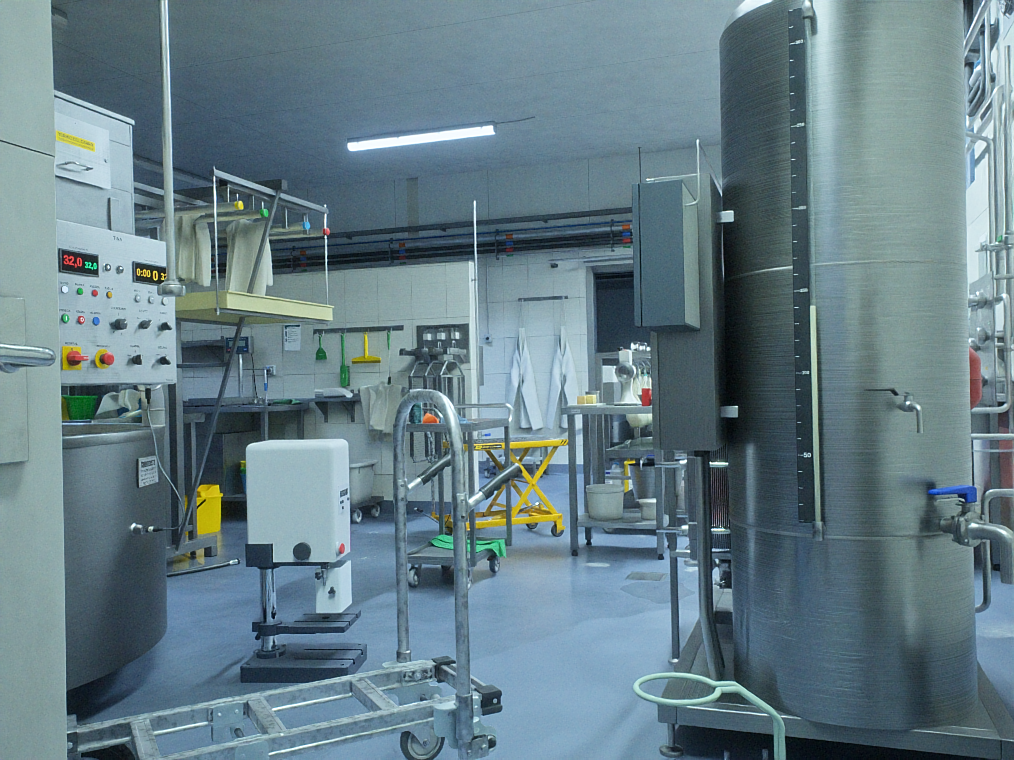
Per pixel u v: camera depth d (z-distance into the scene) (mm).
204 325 7488
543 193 9742
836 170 2185
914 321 2171
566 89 7297
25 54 892
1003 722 2205
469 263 6722
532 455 9805
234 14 5717
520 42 6275
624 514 5383
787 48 2243
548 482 8992
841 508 2187
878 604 2169
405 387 6751
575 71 6882
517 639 3506
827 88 2192
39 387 897
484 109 7773
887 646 2167
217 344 7220
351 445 7046
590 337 9578
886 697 2167
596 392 5421
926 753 2387
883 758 2360
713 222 2370
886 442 2164
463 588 2013
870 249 2167
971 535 2117
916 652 2170
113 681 3130
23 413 873
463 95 7386
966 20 5150
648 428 7401
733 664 2676
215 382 7457
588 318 9584
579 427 9526
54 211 920
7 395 856
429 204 10185
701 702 1443
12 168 874
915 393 2170
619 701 2806
